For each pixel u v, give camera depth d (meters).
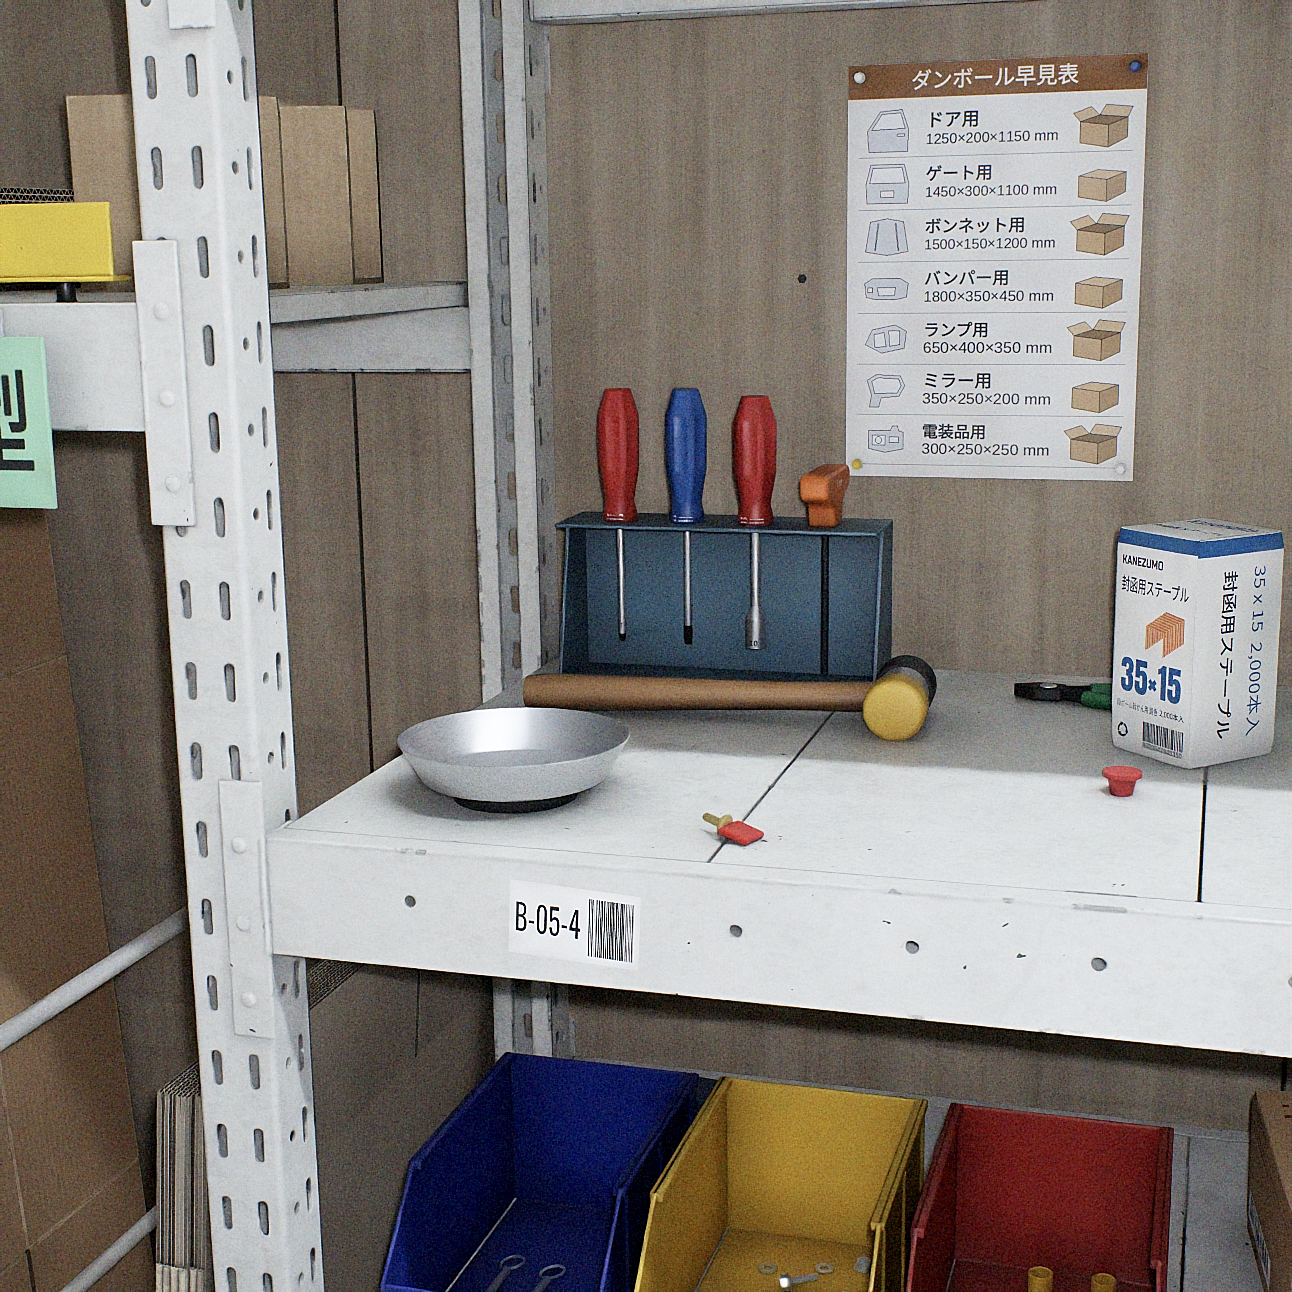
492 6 1.564
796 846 1.116
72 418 1.131
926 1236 1.223
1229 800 1.192
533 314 1.563
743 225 1.603
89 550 1.855
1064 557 1.580
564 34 1.614
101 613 1.866
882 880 1.054
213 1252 1.226
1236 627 1.258
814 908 1.056
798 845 1.118
